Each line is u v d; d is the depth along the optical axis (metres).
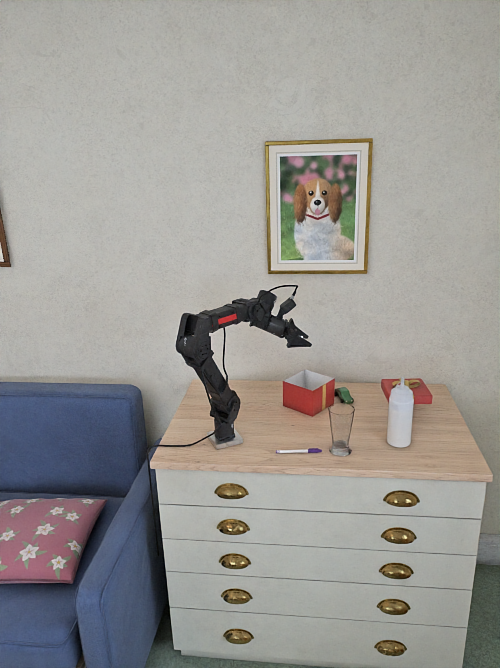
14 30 1.842
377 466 1.561
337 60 1.762
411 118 1.794
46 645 1.516
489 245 1.901
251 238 1.987
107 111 1.896
